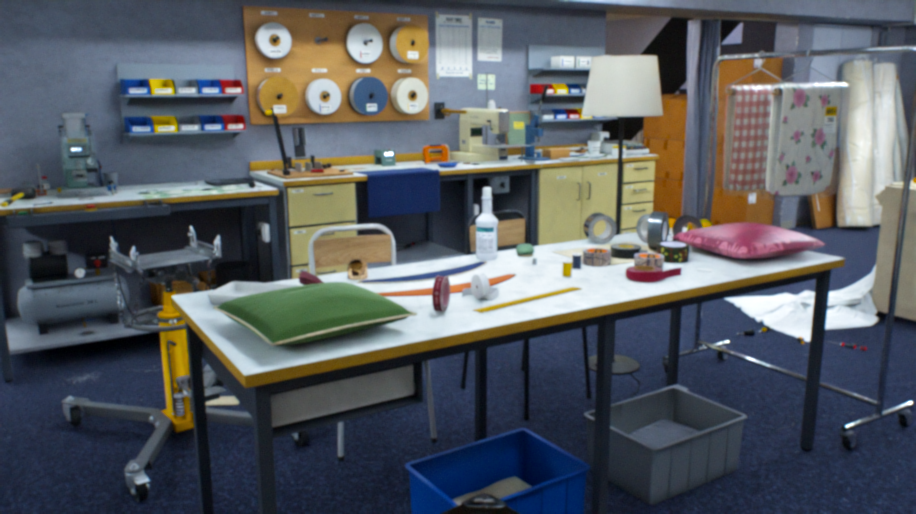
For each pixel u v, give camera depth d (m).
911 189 4.491
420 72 5.353
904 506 2.645
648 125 8.519
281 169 4.784
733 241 2.795
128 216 3.859
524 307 2.251
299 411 1.933
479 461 2.646
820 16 6.871
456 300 2.329
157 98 4.513
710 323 4.674
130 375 3.886
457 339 2.020
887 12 7.348
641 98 3.520
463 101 5.608
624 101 3.517
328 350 1.892
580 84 6.083
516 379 3.795
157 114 4.529
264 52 4.699
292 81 4.898
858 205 7.519
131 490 2.681
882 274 4.699
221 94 4.502
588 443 2.877
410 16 5.237
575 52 6.029
